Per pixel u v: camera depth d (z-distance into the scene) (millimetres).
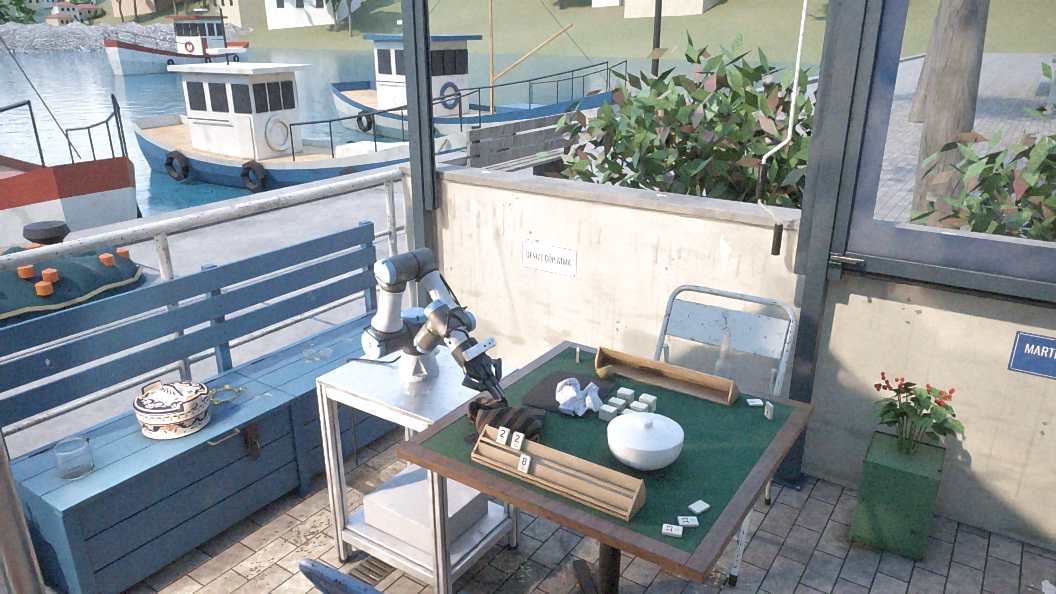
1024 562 2519
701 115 3669
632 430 1718
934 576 2455
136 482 2286
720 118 3864
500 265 3594
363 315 3485
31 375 2320
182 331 2909
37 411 2356
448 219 3696
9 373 2267
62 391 2408
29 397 2328
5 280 4553
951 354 2571
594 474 1633
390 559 2349
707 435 1883
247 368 2950
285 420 2733
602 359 2259
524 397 2067
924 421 2450
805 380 2785
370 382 2258
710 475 1717
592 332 3403
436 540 2198
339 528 2456
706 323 2596
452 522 2365
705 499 1630
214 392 2742
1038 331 2403
